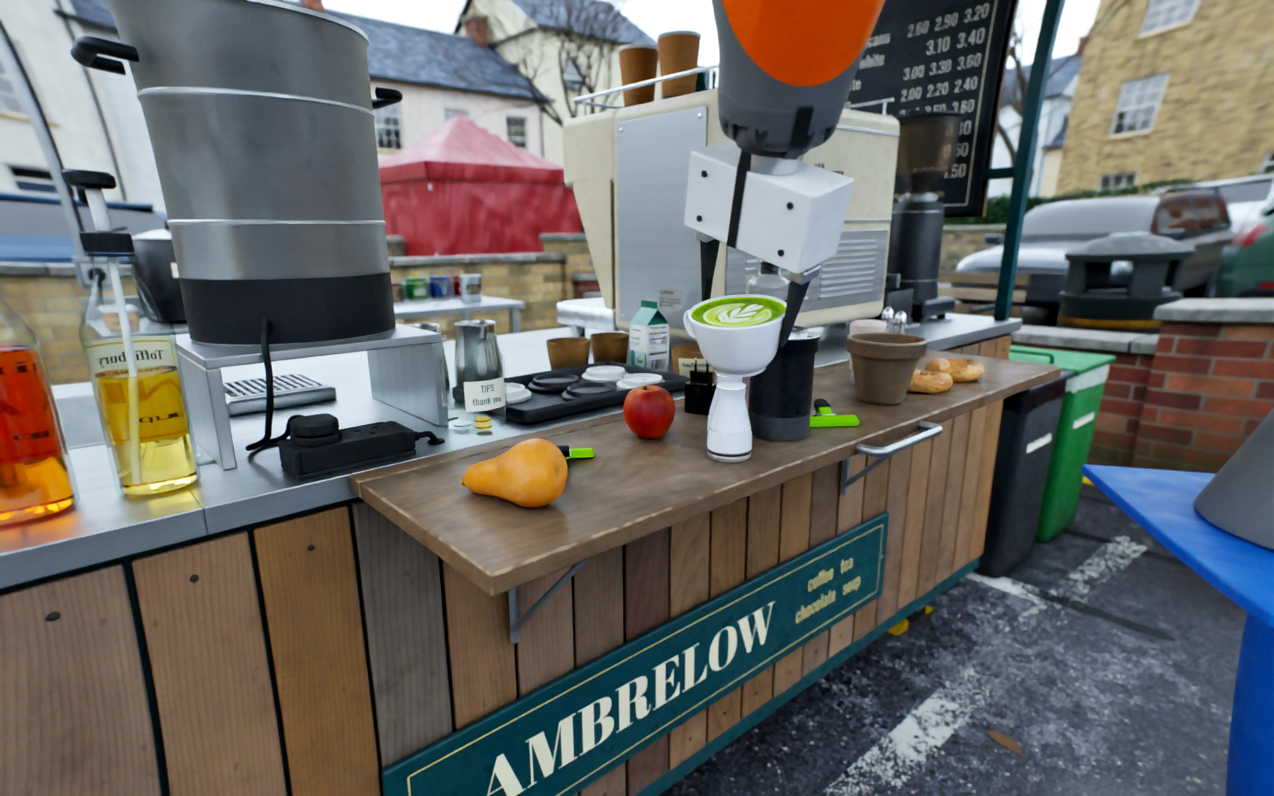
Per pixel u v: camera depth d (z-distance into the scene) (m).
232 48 0.753
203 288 0.824
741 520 1.298
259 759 0.786
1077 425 2.578
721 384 0.804
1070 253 4.063
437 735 0.937
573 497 0.705
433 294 3.448
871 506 1.618
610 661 1.116
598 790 1.175
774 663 1.445
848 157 1.467
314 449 0.763
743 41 0.506
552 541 0.607
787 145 0.546
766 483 0.776
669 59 1.377
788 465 0.799
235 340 0.831
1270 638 0.686
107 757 0.695
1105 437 3.207
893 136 1.561
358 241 0.871
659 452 0.843
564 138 1.528
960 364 1.238
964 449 1.898
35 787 0.670
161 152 0.802
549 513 0.666
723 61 0.536
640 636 1.162
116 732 0.694
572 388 1.113
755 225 0.604
